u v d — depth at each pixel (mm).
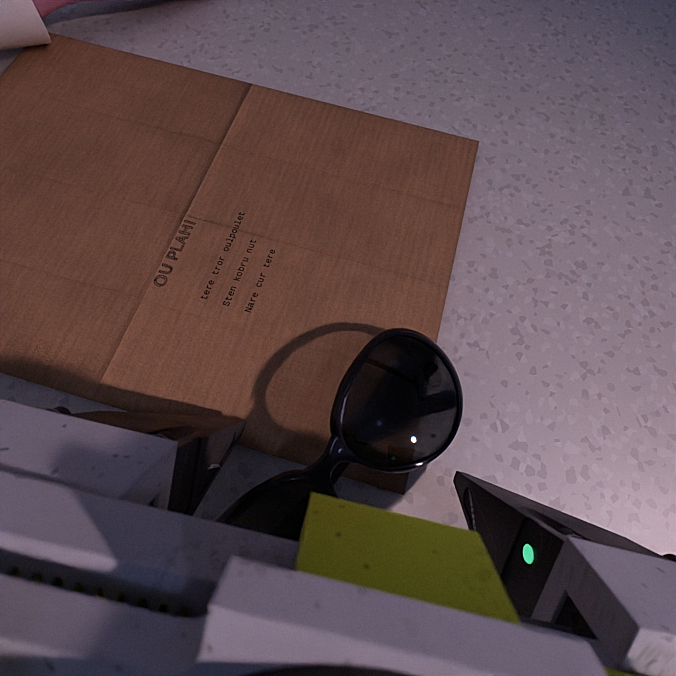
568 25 244
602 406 163
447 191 192
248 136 198
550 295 180
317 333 164
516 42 237
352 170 193
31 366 154
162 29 227
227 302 167
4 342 157
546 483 152
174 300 166
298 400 154
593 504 150
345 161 195
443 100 218
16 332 158
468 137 209
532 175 203
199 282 169
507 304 177
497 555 99
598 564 69
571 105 221
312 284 171
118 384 153
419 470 151
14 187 181
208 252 174
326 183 190
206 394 153
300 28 232
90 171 186
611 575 67
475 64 229
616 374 168
